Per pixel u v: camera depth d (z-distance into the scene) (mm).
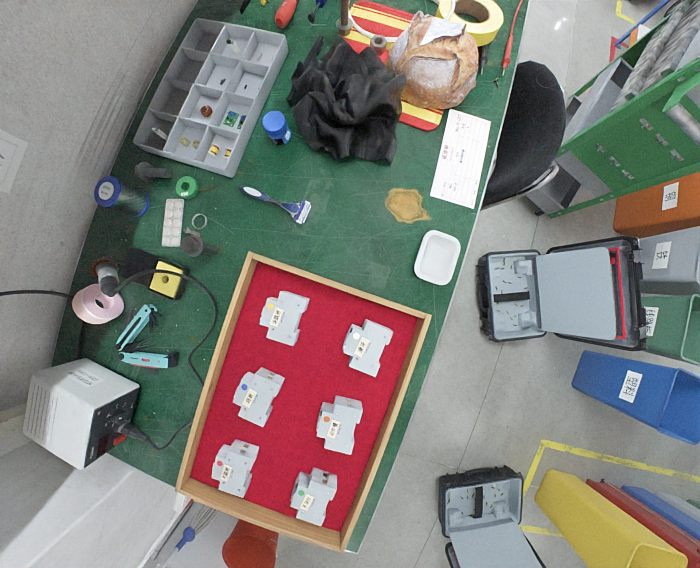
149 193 362
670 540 712
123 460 343
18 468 294
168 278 352
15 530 233
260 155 365
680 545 690
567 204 1027
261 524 310
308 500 310
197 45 369
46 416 255
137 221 360
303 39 375
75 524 270
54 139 277
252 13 377
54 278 338
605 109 858
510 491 1072
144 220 360
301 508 311
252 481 338
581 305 886
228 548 866
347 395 345
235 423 341
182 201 361
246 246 359
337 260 359
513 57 377
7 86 208
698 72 403
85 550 295
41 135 260
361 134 365
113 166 363
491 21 345
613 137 638
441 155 367
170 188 362
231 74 344
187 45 353
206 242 359
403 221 363
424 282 359
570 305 924
